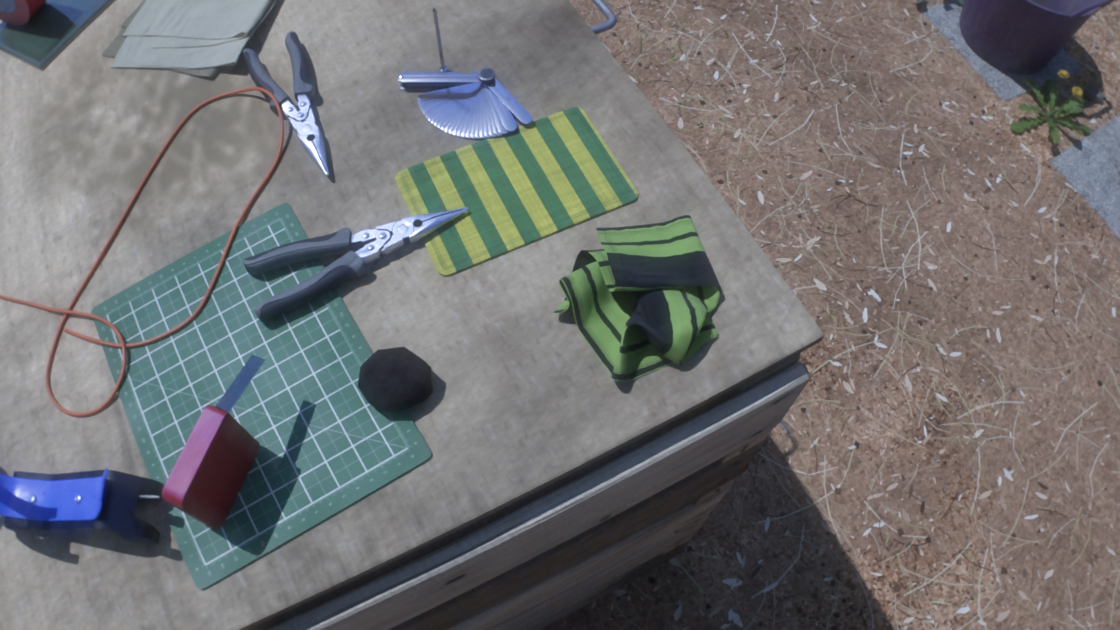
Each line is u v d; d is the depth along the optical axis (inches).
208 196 29.82
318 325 27.10
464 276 28.22
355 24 34.37
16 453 24.59
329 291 27.74
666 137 31.34
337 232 28.11
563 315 27.53
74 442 24.90
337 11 34.81
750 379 26.95
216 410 22.23
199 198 29.77
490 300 27.77
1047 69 84.18
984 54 83.46
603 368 26.62
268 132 31.31
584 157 30.65
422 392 25.31
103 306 27.32
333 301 27.55
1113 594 56.07
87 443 24.90
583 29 34.23
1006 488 60.70
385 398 24.82
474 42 33.78
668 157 30.86
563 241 28.96
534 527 25.72
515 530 25.32
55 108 32.26
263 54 33.53
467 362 26.65
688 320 26.23
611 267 27.11
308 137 30.56
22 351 26.48
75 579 22.66
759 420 29.84
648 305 26.88
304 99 31.36
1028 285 70.01
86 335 26.86
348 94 32.32
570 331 27.25
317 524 23.92
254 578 23.05
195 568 23.00
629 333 26.91
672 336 25.90
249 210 29.50
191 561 23.09
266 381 26.07
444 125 31.44
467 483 24.69
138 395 25.70
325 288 27.20
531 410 25.88
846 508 60.14
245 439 23.75
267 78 31.75
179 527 23.59
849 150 77.15
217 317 27.18
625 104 32.14
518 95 32.30
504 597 34.98
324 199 29.75
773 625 55.90
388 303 27.67
